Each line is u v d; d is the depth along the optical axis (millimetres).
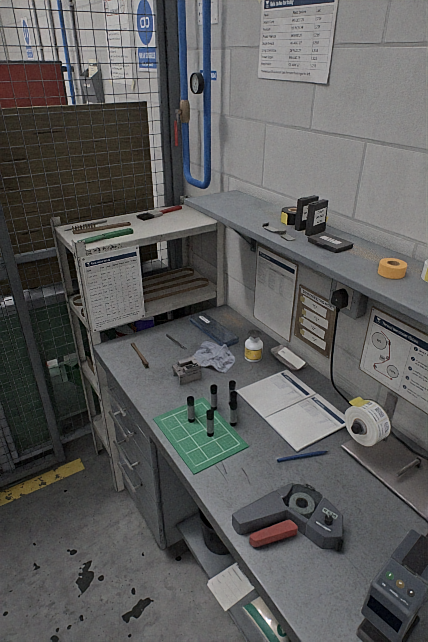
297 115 1254
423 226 1020
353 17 1023
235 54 1404
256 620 1388
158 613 1635
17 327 1832
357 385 1355
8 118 1553
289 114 1279
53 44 2877
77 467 2213
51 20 2740
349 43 1050
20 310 1728
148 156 1891
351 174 1152
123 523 1949
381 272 976
